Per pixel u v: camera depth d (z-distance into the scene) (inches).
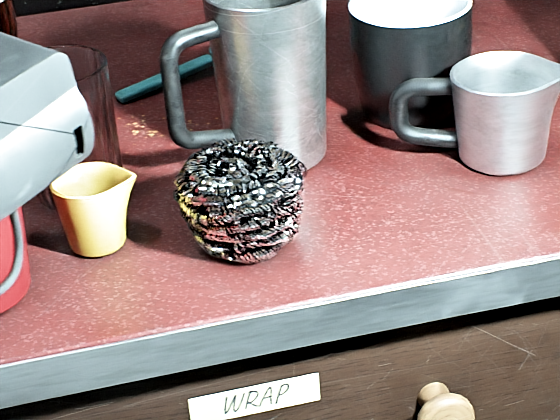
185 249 33.13
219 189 31.20
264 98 34.53
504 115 33.94
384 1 38.88
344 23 45.26
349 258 32.22
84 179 33.42
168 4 48.00
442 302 31.58
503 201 34.07
